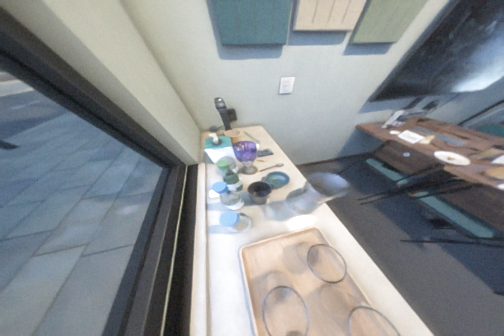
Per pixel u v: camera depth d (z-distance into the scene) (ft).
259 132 2.511
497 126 3.093
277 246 1.009
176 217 1.143
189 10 1.226
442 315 2.349
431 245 3.189
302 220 1.178
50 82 0.639
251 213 1.241
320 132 3.543
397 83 2.421
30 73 0.597
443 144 2.794
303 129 3.254
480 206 1.903
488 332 2.199
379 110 3.260
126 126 0.934
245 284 0.810
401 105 3.280
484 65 2.510
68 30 0.582
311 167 5.439
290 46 1.655
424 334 0.694
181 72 1.641
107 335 0.600
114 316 0.644
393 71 2.332
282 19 1.369
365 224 3.608
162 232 0.946
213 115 2.306
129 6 1.134
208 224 1.169
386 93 2.589
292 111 2.639
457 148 2.672
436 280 2.706
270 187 1.121
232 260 0.961
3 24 0.487
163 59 1.493
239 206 1.148
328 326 0.710
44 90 0.660
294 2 1.329
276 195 1.391
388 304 0.778
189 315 0.734
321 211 1.241
